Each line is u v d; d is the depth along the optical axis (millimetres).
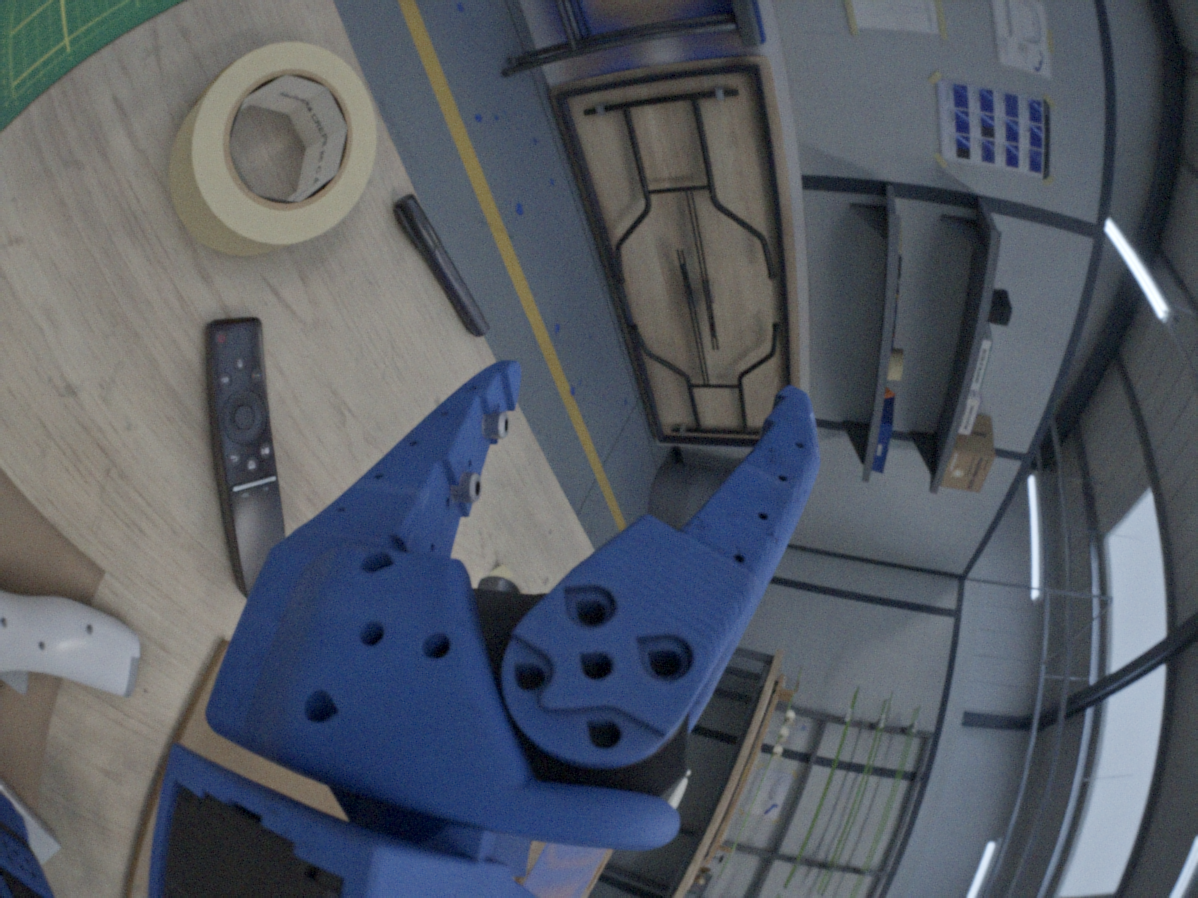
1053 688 3745
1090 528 3937
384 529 78
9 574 108
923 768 2121
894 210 1297
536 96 1478
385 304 338
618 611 54
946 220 1383
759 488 85
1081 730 2802
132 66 118
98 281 153
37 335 123
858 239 1647
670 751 51
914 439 2151
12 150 66
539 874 673
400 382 364
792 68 1272
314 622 53
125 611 183
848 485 2659
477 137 1304
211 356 218
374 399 344
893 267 1415
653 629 52
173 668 209
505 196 1469
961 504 2351
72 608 138
